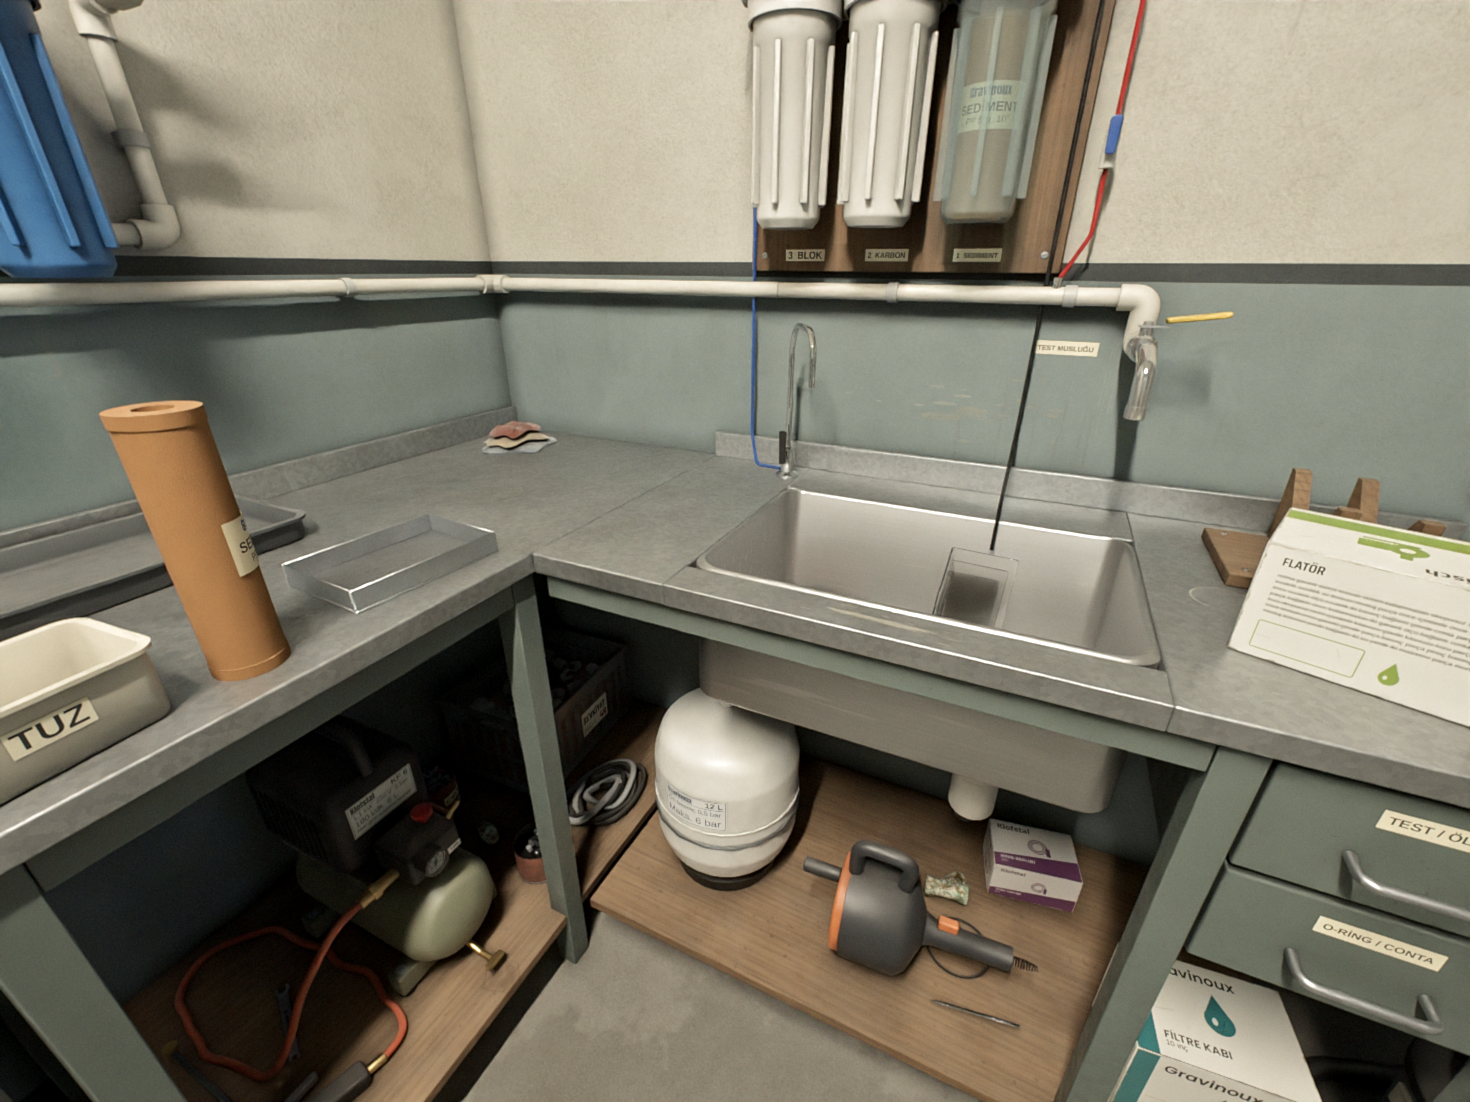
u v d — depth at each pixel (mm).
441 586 759
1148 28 795
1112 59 820
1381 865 548
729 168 1079
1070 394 988
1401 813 526
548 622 1703
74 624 545
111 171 809
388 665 693
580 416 1426
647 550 860
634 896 1171
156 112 837
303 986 847
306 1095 888
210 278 924
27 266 653
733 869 1111
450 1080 1023
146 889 999
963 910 1150
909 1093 1011
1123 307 882
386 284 1125
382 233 1142
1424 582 528
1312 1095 762
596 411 1401
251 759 578
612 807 1331
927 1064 927
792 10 818
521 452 1295
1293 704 563
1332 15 726
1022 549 963
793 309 1125
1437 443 826
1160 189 849
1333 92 748
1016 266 938
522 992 1148
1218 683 591
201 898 1076
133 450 490
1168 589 764
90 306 815
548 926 1117
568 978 1171
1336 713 552
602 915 1285
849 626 680
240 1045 944
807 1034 1088
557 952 1215
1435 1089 825
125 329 850
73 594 670
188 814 1033
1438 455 831
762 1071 1037
